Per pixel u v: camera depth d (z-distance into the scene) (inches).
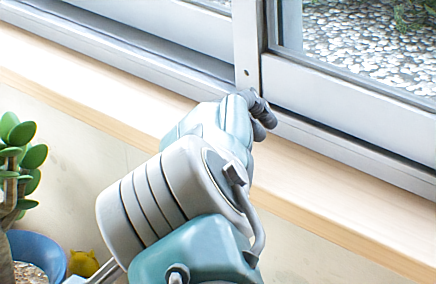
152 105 38.71
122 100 39.18
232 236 21.99
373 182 33.54
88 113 39.08
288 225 35.05
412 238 30.85
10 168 34.57
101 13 43.86
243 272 21.31
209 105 29.69
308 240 34.63
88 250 45.46
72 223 45.48
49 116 43.16
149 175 23.06
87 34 42.89
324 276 34.80
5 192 35.24
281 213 33.46
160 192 22.69
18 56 43.00
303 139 35.48
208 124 28.68
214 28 39.19
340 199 32.84
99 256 44.98
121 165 40.77
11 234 39.90
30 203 36.67
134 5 42.05
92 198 43.38
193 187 22.41
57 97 40.19
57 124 42.96
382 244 30.76
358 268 33.42
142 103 38.89
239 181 23.27
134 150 39.71
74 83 40.59
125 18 42.82
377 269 32.79
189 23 40.09
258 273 22.03
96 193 42.98
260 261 36.97
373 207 32.35
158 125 37.43
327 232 32.25
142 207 22.79
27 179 36.18
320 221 32.27
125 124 37.70
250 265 21.80
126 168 40.61
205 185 22.39
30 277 38.92
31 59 42.67
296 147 35.64
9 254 37.49
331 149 34.71
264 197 33.74
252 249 21.91
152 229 22.70
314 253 34.68
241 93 30.23
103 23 43.73
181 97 39.11
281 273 36.39
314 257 34.77
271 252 36.31
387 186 33.30
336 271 34.26
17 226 49.50
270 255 36.42
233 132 27.99
